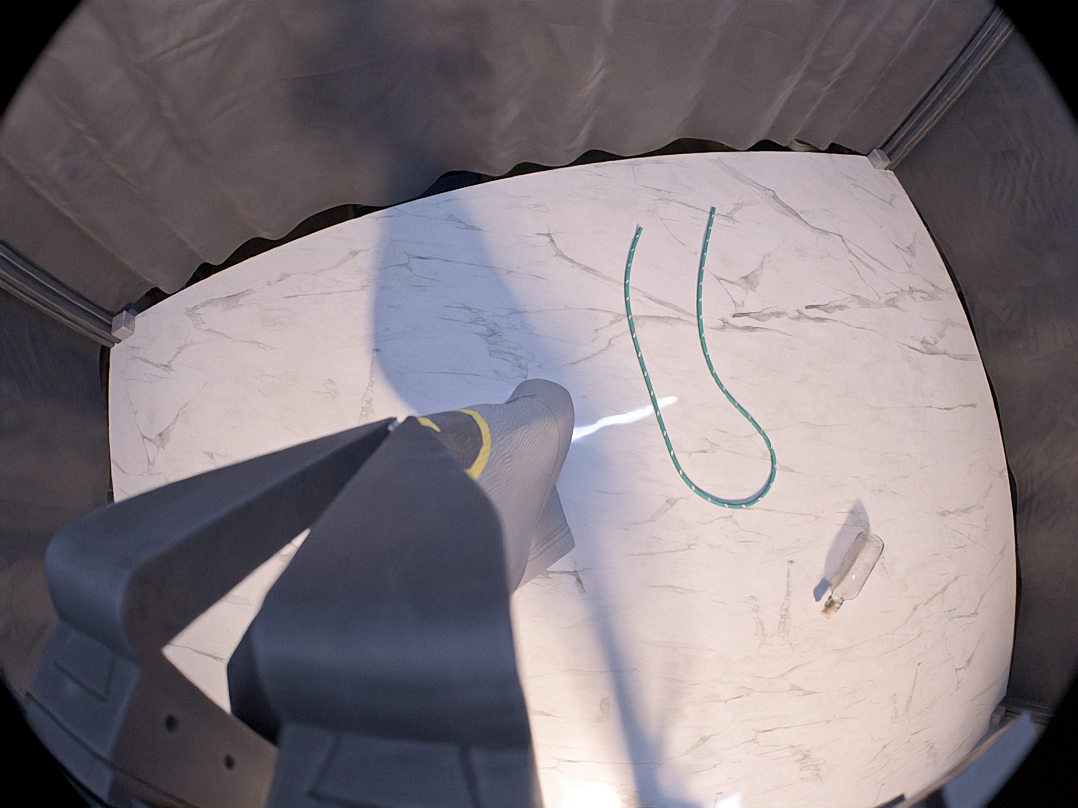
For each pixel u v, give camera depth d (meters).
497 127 0.406
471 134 0.424
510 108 0.390
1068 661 0.196
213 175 0.334
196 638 0.351
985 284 0.439
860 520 0.411
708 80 0.409
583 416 0.426
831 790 0.324
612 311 0.451
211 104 0.249
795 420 0.434
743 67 0.384
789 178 0.512
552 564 0.394
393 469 0.058
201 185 0.341
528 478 0.217
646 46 0.335
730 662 0.375
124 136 0.217
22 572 0.182
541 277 0.457
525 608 0.385
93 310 0.361
